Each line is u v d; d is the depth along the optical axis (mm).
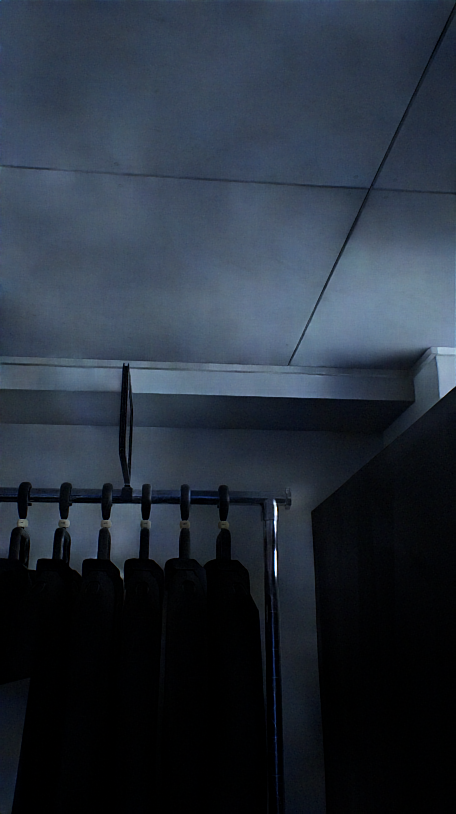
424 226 943
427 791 664
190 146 790
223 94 716
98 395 1384
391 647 768
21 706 496
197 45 659
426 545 676
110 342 1296
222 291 1111
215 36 650
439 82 704
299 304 1155
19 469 1524
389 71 690
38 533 1483
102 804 956
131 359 1373
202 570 1093
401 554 746
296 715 1417
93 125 758
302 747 1399
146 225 936
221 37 651
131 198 880
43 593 934
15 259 1018
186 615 900
